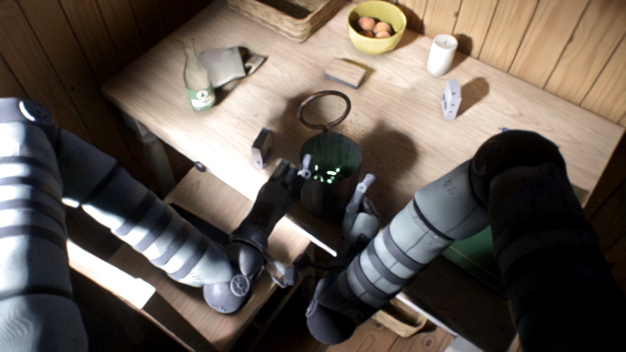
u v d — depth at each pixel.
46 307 0.454
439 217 0.641
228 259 0.842
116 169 0.736
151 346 1.688
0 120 0.621
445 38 1.272
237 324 1.266
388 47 1.301
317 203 1.038
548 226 0.497
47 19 1.205
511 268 0.505
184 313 1.282
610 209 1.417
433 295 0.985
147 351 1.679
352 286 0.741
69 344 0.446
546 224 0.499
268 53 1.368
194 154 1.204
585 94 1.229
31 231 0.510
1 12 1.108
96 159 0.703
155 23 1.489
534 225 0.504
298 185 0.904
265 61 1.350
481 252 1.009
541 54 1.228
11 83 1.212
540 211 0.511
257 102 1.269
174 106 1.264
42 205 0.544
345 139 1.036
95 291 1.797
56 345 0.434
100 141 1.550
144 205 0.734
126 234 0.734
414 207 0.681
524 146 0.561
